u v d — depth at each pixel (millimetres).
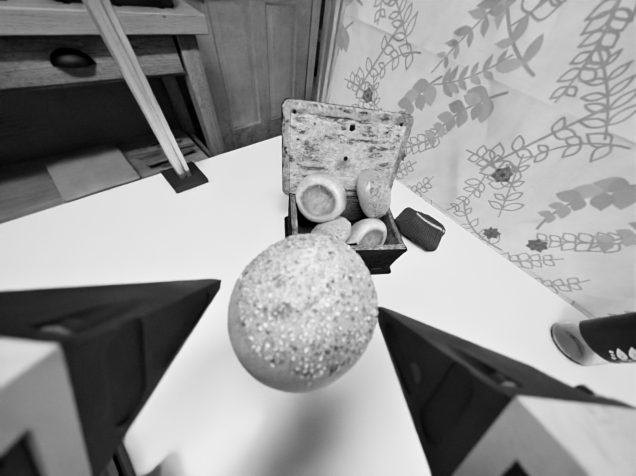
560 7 229
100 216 309
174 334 61
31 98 914
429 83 349
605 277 320
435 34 313
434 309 319
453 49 307
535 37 251
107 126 1142
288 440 208
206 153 1285
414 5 312
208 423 205
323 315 76
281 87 1479
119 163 1017
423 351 67
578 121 261
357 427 224
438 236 389
